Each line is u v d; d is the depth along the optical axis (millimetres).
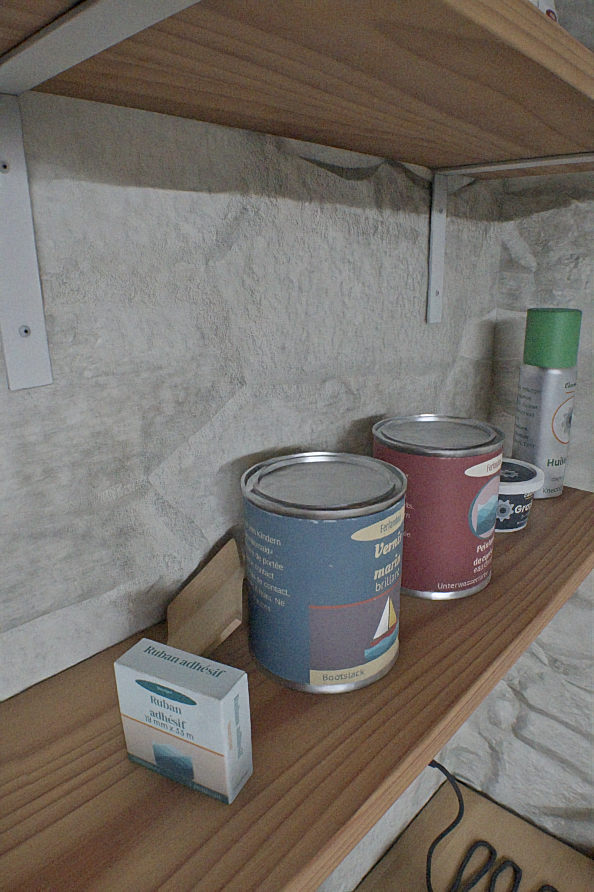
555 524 553
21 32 208
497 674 368
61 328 321
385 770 286
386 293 540
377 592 330
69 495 344
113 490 366
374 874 769
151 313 362
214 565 399
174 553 413
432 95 305
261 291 426
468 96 307
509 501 524
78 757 295
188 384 394
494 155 480
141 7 183
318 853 244
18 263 290
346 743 303
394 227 530
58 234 309
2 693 335
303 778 282
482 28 214
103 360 344
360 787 276
